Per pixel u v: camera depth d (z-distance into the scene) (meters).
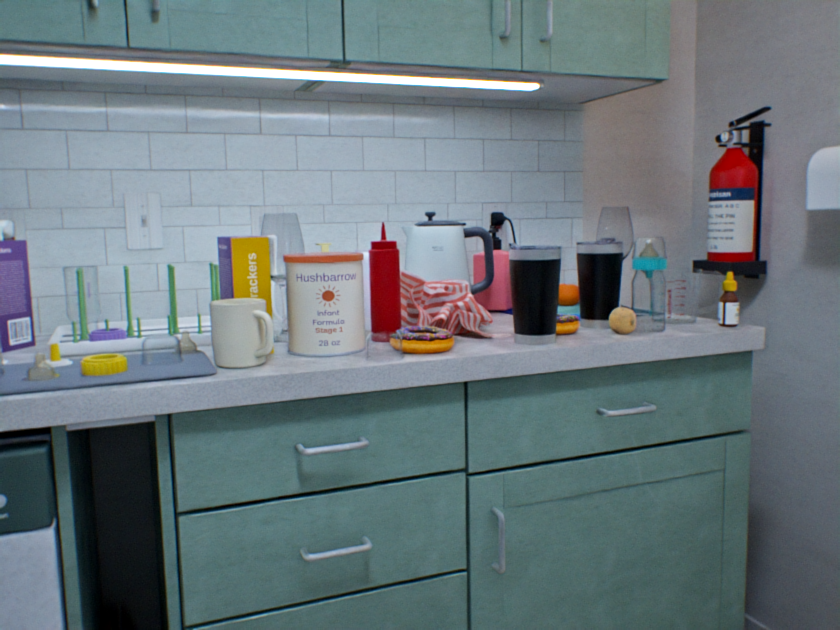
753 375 1.881
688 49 1.984
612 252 1.394
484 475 1.233
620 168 1.946
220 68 1.306
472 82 1.483
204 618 1.085
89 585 1.233
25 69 1.335
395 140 1.708
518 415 1.243
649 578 1.386
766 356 1.838
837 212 1.631
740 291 1.902
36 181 1.450
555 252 1.236
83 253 1.494
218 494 1.073
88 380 1.013
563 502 1.296
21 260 1.318
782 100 1.745
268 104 1.595
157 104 1.515
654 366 1.336
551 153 1.861
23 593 0.973
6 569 0.962
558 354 1.231
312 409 1.110
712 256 1.815
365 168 1.689
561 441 1.280
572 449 1.291
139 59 1.253
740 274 1.766
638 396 1.331
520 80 1.518
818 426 1.712
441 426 1.193
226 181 1.581
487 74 1.470
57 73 1.376
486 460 1.230
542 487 1.274
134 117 1.501
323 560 1.143
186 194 1.554
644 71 1.559
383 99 1.687
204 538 1.072
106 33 1.181
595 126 1.904
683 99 1.996
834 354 1.661
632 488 1.348
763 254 1.826
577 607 1.332
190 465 1.053
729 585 1.460
